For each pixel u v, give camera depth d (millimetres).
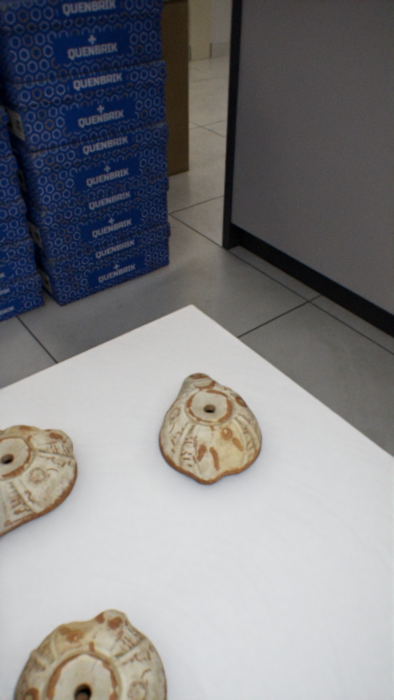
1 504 297
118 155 1174
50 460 316
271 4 1069
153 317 1266
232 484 336
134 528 312
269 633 268
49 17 941
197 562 296
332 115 1059
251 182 1325
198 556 299
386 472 343
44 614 274
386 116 968
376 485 336
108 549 302
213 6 3146
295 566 295
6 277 1195
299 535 309
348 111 1026
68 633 239
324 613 275
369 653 261
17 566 294
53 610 276
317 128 1100
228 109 1281
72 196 1156
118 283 1368
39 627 269
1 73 1005
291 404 389
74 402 389
